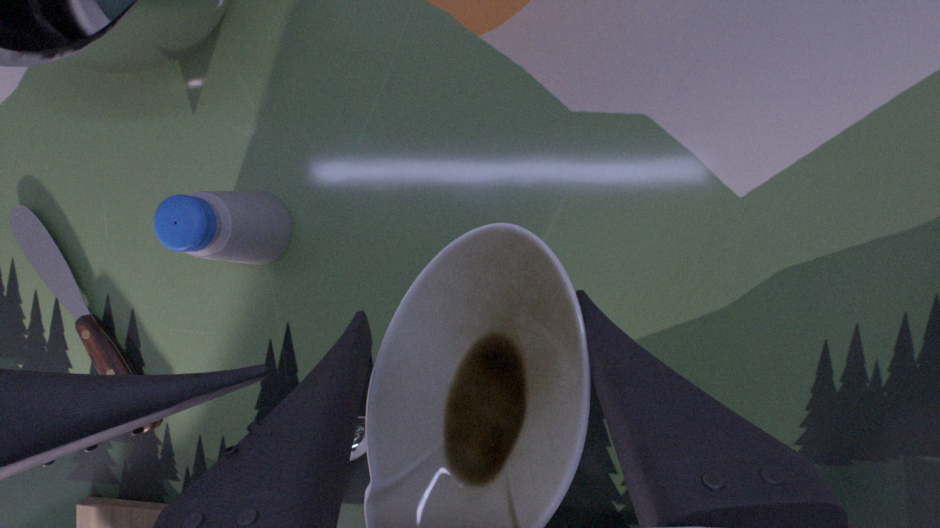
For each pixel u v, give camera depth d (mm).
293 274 489
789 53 423
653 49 437
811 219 424
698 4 431
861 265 420
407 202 471
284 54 483
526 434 196
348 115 477
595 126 446
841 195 420
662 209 440
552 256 188
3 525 542
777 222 428
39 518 536
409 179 470
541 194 454
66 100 517
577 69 447
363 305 480
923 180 412
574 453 177
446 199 466
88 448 153
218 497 128
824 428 427
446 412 209
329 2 476
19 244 519
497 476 199
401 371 204
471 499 200
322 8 477
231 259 439
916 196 413
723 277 435
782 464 120
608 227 447
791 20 422
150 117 505
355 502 487
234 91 492
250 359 497
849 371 423
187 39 450
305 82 481
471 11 458
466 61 460
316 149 482
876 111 415
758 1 425
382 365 202
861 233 419
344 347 180
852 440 424
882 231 417
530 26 451
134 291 513
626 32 440
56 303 525
